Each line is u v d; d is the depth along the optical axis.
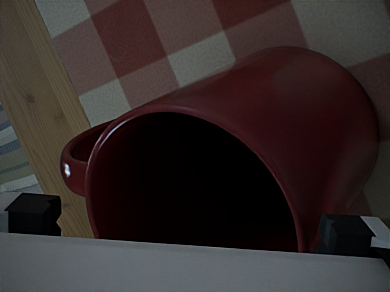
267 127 0.159
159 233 0.217
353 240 0.129
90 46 0.292
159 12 0.264
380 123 0.229
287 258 0.091
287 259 0.091
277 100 0.175
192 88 0.176
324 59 0.225
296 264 0.089
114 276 0.081
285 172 0.151
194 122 0.246
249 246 0.231
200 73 0.264
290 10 0.232
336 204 0.177
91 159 0.182
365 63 0.224
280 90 0.183
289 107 0.176
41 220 0.128
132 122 0.182
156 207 0.221
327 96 0.198
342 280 0.085
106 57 0.289
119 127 0.173
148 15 0.268
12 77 0.767
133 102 0.290
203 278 0.082
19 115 0.787
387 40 0.217
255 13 0.240
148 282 0.080
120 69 0.287
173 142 0.233
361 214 0.247
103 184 0.194
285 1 0.232
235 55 0.252
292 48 0.231
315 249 0.161
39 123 0.772
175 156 0.236
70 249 0.088
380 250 0.096
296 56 0.219
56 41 0.303
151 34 0.270
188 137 0.244
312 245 0.158
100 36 0.286
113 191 0.200
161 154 0.226
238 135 0.151
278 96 0.178
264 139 0.154
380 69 0.222
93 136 0.243
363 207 0.245
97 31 0.286
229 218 0.246
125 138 0.192
